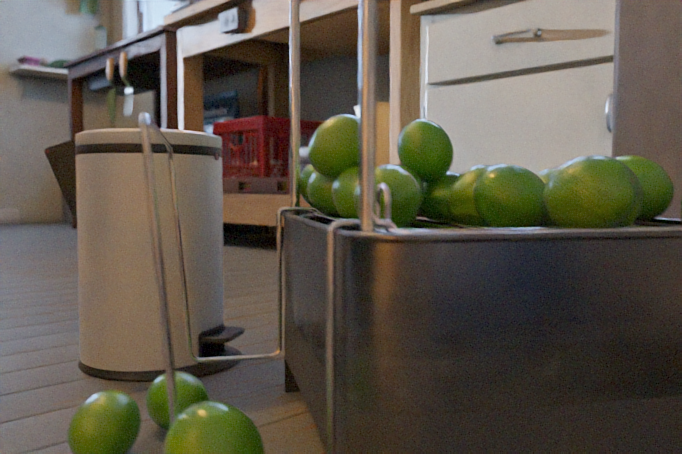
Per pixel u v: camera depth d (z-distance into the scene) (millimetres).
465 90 1461
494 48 1400
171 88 2546
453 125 1490
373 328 349
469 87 1453
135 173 683
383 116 1833
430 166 565
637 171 484
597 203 385
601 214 387
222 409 343
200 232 723
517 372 354
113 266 691
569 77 1276
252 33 2096
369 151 357
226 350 791
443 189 583
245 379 698
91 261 703
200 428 330
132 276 690
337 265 385
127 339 694
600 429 368
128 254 688
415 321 341
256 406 612
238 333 759
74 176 761
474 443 351
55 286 1359
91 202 698
